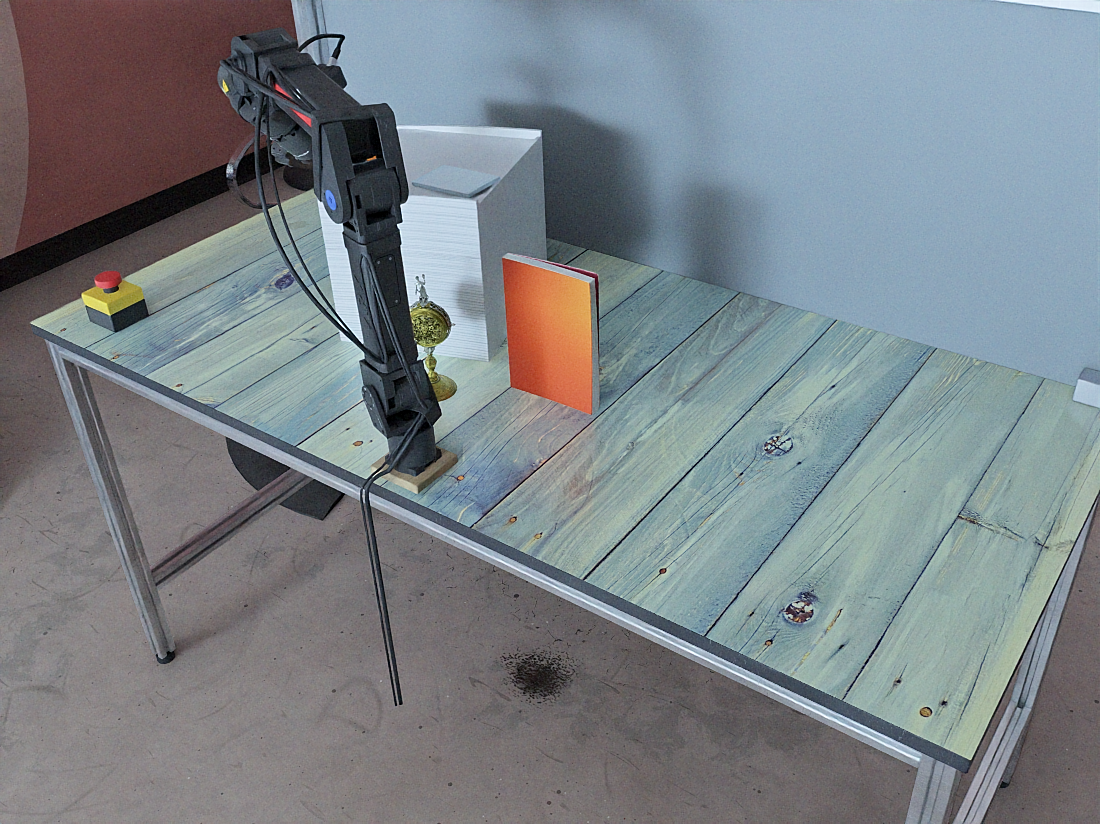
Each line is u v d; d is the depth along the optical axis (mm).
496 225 1601
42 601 2415
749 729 2063
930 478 1391
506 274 1493
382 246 1265
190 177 4143
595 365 1498
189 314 1814
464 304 1612
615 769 1999
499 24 1839
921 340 1657
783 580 1248
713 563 1275
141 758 2056
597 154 1848
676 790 1958
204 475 2774
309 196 2202
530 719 2100
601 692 2149
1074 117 1380
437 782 1989
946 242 1559
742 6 1569
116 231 3947
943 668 1133
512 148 1707
